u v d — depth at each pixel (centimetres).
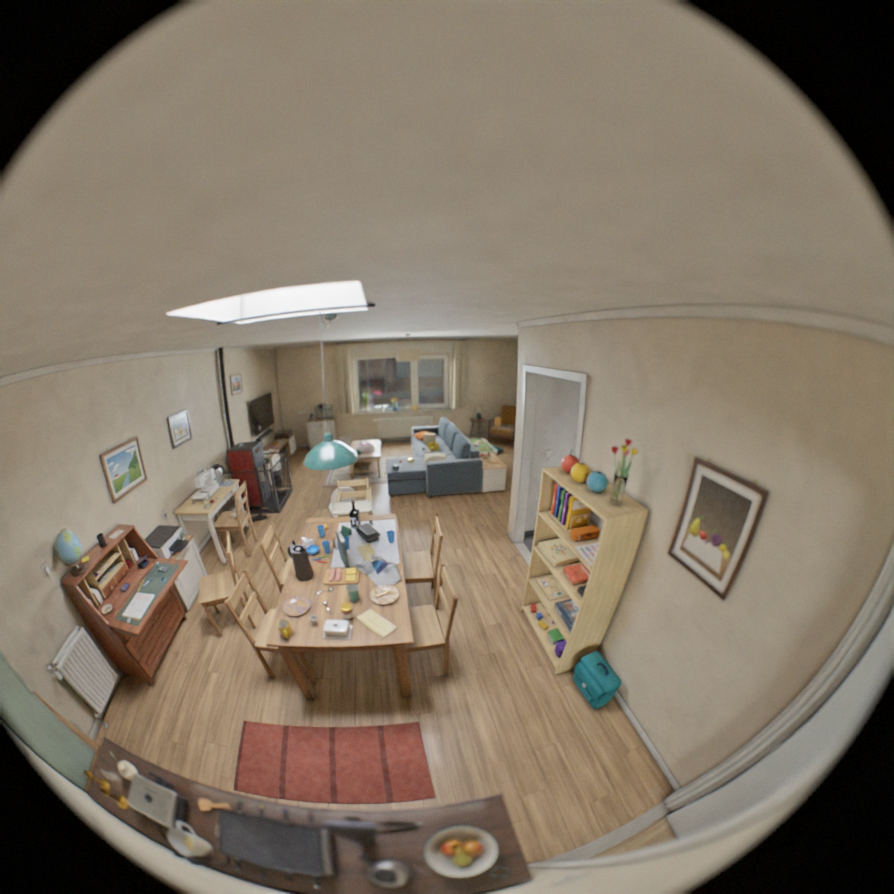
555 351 261.5
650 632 147.6
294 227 57.6
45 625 69.8
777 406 75.6
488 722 164.9
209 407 403.2
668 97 11.3
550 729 151.9
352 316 253.7
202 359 376.0
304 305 210.6
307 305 211.0
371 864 31.4
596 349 203.9
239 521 331.6
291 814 52.3
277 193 40.2
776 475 77.5
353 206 51.7
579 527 211.8
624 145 24.1
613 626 185.9
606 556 164.3
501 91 19.0
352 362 755.2
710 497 115.0
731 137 11.5
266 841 32.7
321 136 26.6
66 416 133.0
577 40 8.3
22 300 22.1
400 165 37.3
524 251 83.2
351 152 32.0
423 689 195.6
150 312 97.7
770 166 11.0
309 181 38.6
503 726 160.4
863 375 29.2
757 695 57.1
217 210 39.4
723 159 16.6
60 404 124.9
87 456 160.0
